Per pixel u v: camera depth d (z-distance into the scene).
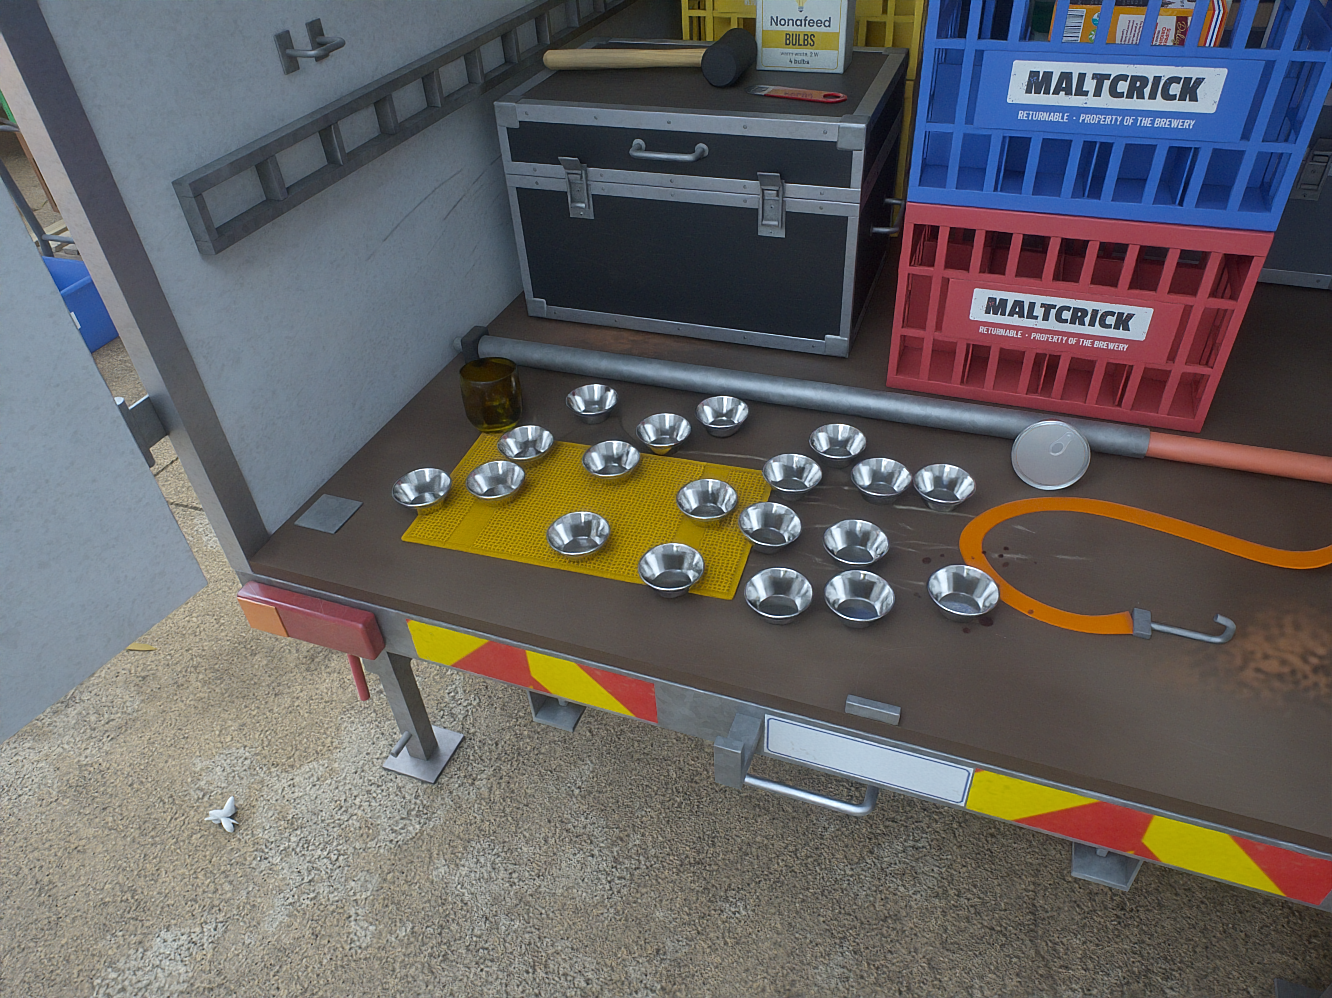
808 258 1.289
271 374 1.076
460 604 1.019
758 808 1.321
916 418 1.207
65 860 1.310
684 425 1.223
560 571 1.052
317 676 1.550
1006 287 1.160
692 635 0.967
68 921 1.240
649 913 1.210
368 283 1.209
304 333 1.115
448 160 1.324
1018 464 1.122
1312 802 0.788
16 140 3.913
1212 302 1.088
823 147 1.188
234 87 0.953
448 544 1.092
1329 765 0.814
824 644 0.949
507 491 1.162
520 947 1.184
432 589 1.039
